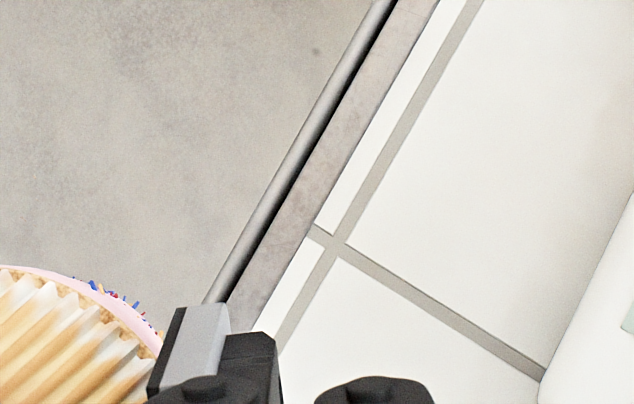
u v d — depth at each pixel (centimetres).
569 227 29.4
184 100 52.2
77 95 53.7
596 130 29.3
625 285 27.2
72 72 53.8
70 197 53.5
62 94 53.9
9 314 18.9
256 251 31.7
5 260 54.3
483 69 30.3
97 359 18.9
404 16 30.8
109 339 19.2
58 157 53.8
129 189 52.7
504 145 30.0
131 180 52.7
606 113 29.3
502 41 30.1
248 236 31.9
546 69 29.8
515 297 29.7
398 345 30.5
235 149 51.3
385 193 30.8
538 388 29.4
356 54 31.3
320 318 31.2
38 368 17.9
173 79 52.4
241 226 51.1
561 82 29.6
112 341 19.3
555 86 29.7
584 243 29.3
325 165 31.2
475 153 30.2
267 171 50.9
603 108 29.3
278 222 31.5
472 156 30.2
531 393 29.4
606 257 27.6
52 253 53.6
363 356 30.8
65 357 18.5
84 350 18.6
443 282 30.3
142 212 52.5
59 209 53.7
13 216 54.3
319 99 31.5
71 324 19.0
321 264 31.2
